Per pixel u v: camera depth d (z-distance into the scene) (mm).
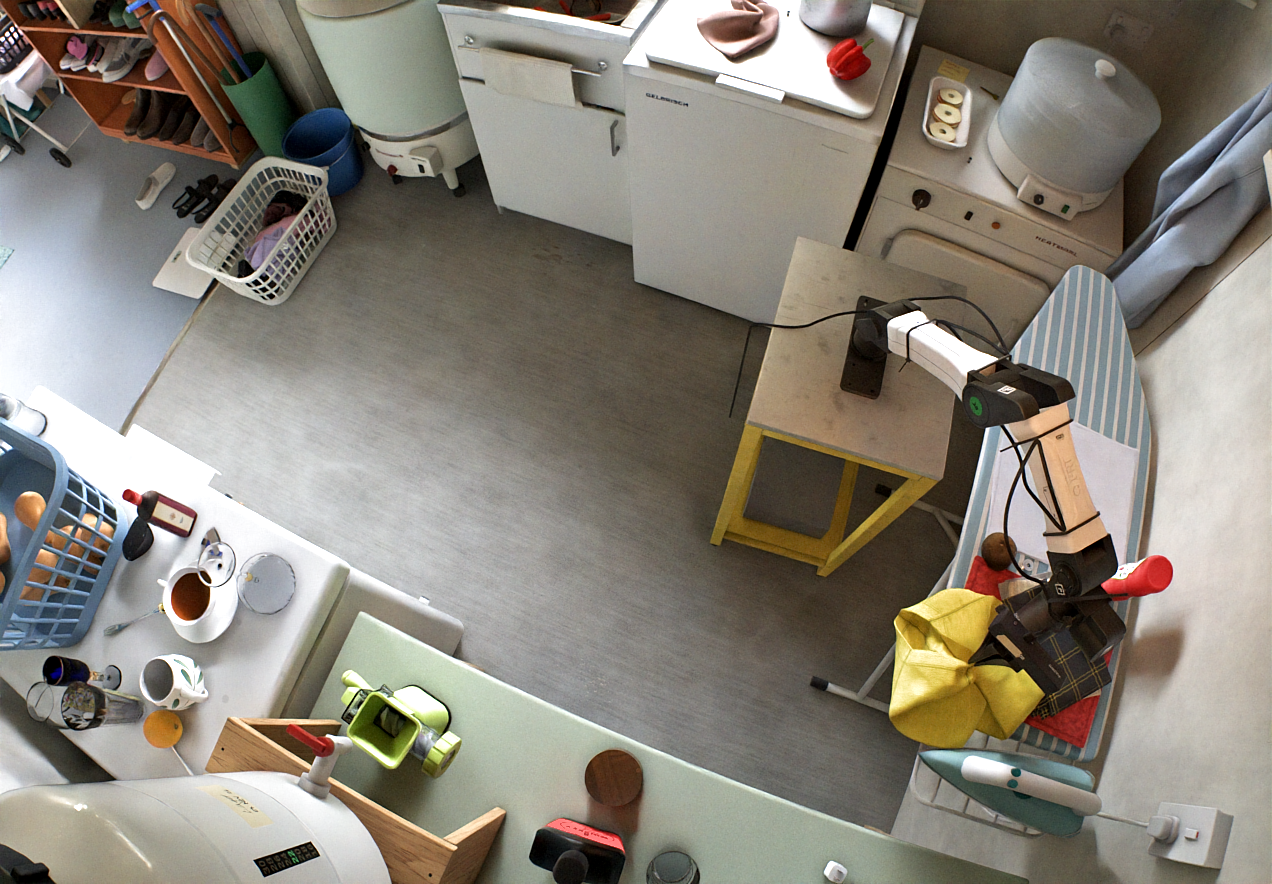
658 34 1417
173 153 2643
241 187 2224
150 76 2112
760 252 1844
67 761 1019
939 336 945
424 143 2104
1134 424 1111
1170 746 785
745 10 1398
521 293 2270
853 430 1119
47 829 366
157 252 2427
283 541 1093
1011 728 916
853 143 1369
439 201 2434
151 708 988
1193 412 1025
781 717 1775
